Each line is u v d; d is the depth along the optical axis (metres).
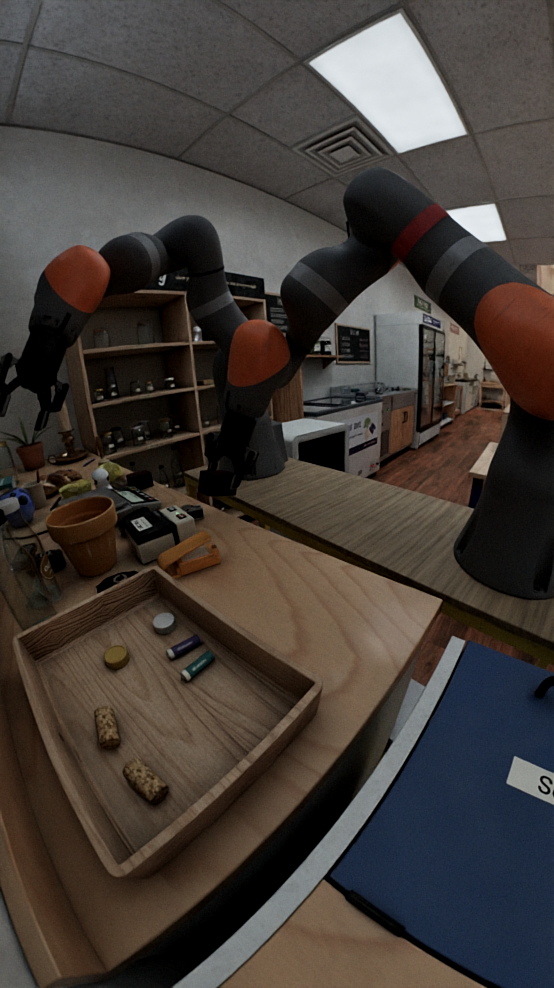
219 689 0.336
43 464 1.480
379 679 0.340
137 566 0.602
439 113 1.159
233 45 0.772
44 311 0.438
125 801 0.209
